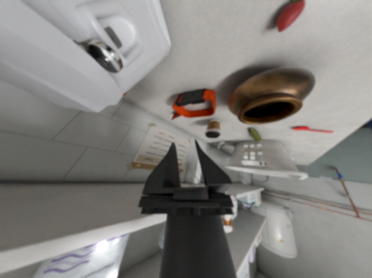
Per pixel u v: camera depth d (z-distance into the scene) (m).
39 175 0.224
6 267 0.079
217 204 0.066
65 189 0.212
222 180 0.078
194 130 0.574
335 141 0.429
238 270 0.374
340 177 1.062
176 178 0.124
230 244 0.504
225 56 0.184
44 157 0.233
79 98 0.085
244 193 0.554
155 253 0.384
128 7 0.098
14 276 0.191
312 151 0.593
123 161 0.349
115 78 0.098
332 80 0.194
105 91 0.071
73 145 0.269
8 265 0.080
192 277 0.054
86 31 0.073
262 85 0.168
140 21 0.114
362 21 0.123
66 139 0.262
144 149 0.409
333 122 0.313
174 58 0.203
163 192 0.078
